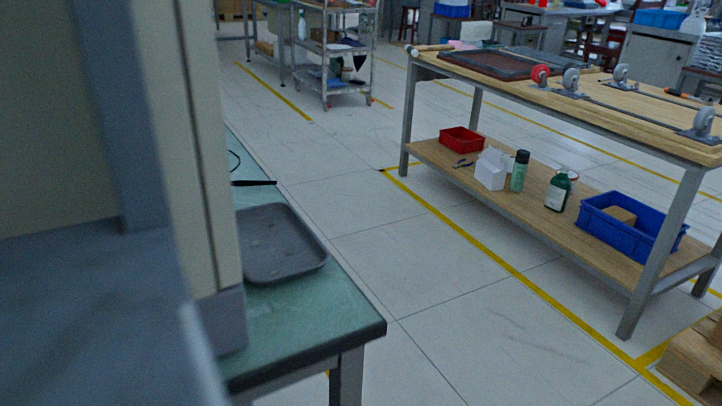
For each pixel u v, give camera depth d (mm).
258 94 4175
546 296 1880
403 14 6516
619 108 1558
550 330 1713
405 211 2440
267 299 666
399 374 1511
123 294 286
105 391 225
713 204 2649
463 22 4966
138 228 346
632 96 1715
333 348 605
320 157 3007
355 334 617
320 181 2706
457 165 2426
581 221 1927
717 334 1454
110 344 251
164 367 239
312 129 3449
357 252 2100
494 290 1903
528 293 1894
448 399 1434
